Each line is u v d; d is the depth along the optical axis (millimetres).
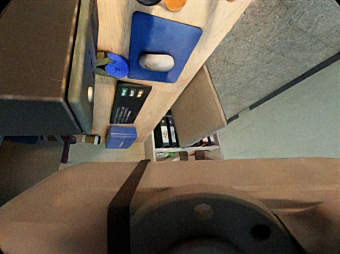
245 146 2709
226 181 76
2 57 141
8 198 327
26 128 187
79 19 193
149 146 1446
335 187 66
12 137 319
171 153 1490
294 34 1309
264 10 1074
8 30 153
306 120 1872
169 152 1486
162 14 344
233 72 1696
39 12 175
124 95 587
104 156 1450
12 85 135
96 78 506
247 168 88
